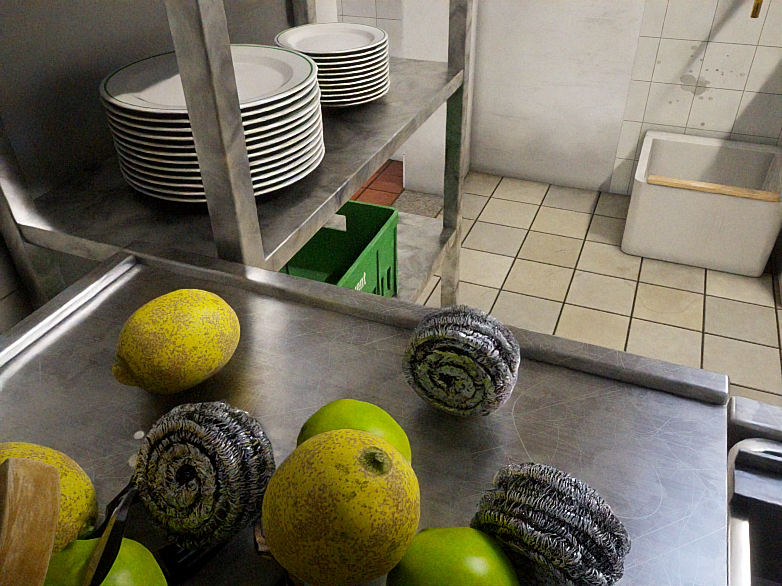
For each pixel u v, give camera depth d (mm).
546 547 311
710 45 2206
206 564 378
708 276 2140
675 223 2123
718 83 2260
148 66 830
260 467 376
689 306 2010
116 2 877
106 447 454
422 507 409
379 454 296
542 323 1957
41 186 828
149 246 648
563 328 1935
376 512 289
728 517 413
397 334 547
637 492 414
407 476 306
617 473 427
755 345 1856
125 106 702
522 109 2580
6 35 742
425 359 440
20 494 298
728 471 441
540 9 2351
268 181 760
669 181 2051
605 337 1898
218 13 526
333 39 1051
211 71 534
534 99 2540
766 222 2009
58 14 799
